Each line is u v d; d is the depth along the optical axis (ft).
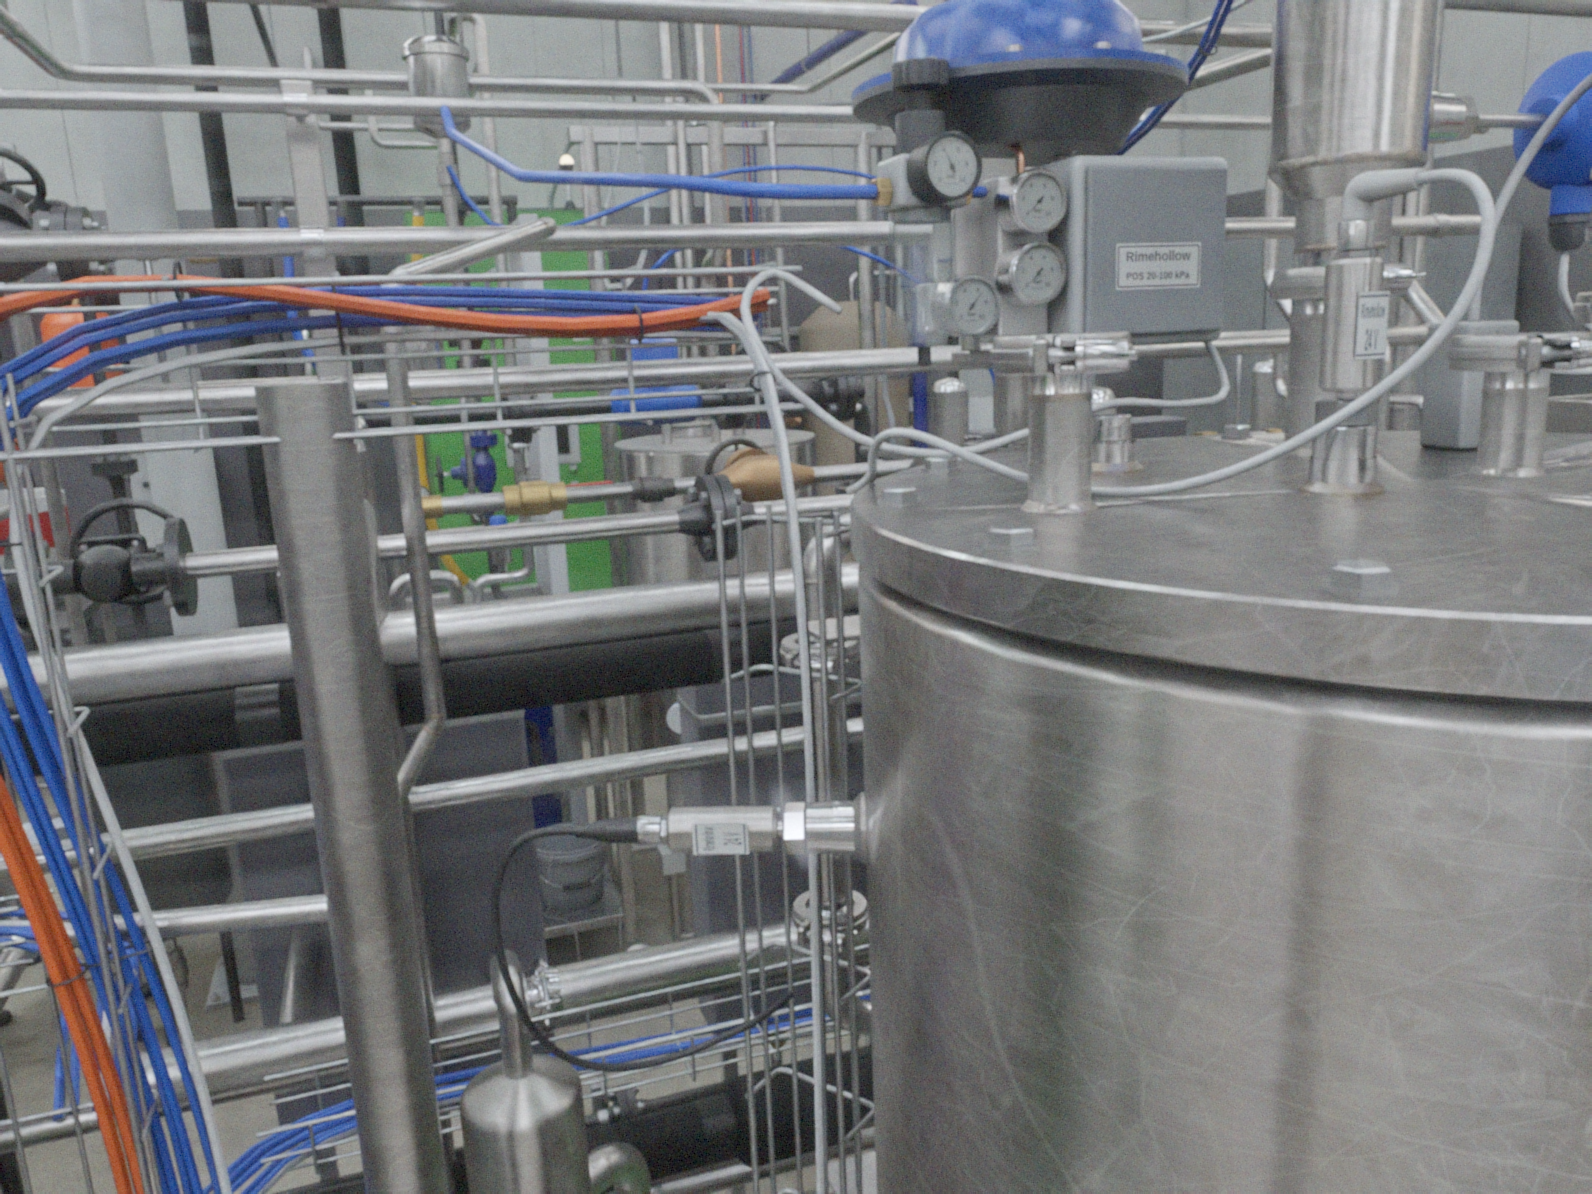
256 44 16.191
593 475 16.963
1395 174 1.698
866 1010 3.309
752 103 18.561
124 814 9.432
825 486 18.541
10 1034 10.729
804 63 16.379
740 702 6.558
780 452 2.386
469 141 3.767
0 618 2.543
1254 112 19.437
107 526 16.715
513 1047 3.793
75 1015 2.737
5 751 2.602
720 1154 5.737
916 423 14.270
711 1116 5.764
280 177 16.598
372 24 16.608
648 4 5.923
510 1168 3.719
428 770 6.057
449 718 4.634
